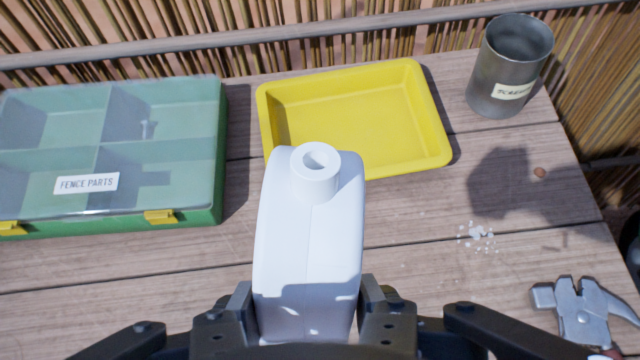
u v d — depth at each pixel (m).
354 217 0.151
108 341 0.122
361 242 0.151
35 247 0.564
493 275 0.518
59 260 0.554
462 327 0.124
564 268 0.518
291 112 0.639
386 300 0.142
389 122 0.622
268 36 0.638
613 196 1.300
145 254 0.552
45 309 0.526
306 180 0.144
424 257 0.532
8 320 0.522
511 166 0.583
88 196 0.532
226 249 0.549
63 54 0.632
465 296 0.508
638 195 1.325
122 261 0.549
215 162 0.549
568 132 1.000
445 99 0.639
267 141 0.579
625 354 0.475
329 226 0.150
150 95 0.638
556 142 0.597
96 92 0.599
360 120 0.626
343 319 0.161
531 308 0.499
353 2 0.642
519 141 0.600
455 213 0.556
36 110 0.653
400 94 0.644
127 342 0.121
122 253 0.554
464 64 0.667
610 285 0.506
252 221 0.565
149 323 0.130
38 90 0.606
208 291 0.526
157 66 0.705
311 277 0.149
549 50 0.547
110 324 0.514
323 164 0.155
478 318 0.124
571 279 0.511
